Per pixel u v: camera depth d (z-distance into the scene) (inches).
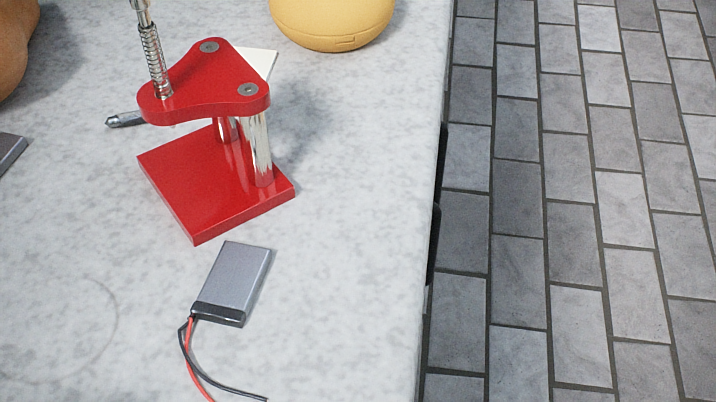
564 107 64.75
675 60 69.50
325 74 18.21
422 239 14.79
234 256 14.07
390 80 18.08
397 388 12.55
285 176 15.87
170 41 19.08
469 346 48.70
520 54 69.96
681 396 46.46
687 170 59.67
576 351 48.53
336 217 15.10
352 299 13.76
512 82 67.15
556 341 49.03
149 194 15.49
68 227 14.88
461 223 55.78
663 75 67.90
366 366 12.82
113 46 18.92
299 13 17.75
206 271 14.17
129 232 14.80
